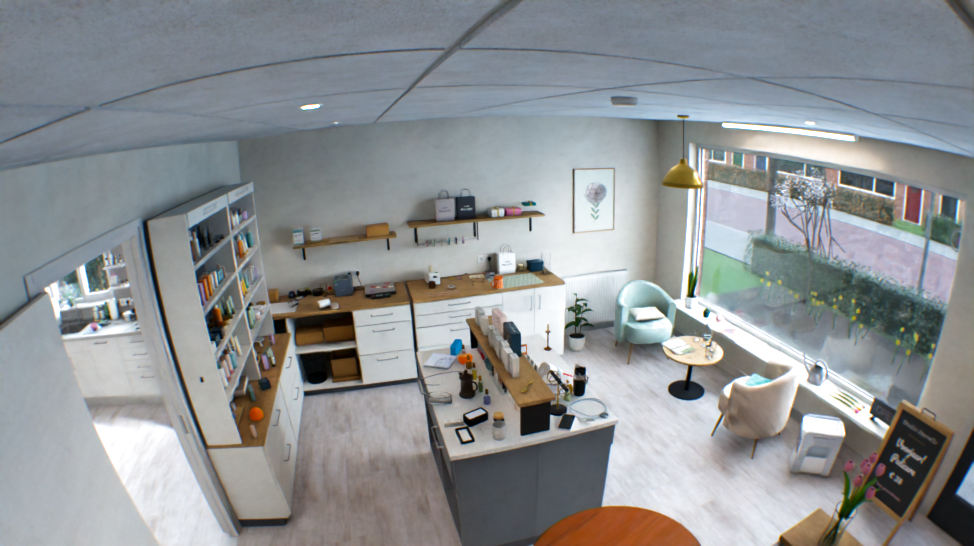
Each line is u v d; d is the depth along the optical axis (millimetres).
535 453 2385
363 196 4570
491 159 4811
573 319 5511
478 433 2412
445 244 4942
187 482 2958
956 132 796
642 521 1875
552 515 2581
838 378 3114
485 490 2375
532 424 2369
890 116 922
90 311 3947
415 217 4775
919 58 306
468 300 4519
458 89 1391
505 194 4960
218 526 2572
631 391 4332
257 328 3410
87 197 1386
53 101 369
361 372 4695
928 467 1680
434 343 4552
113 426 3482
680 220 5099
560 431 2394
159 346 2071
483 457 2301
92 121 629
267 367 3384
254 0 297
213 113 1117
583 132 4988
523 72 1005
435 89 1344
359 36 512
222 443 2421
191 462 2328
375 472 3344
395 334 4418
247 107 1152
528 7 425
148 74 440
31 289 957
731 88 1063
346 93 1209
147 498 2661
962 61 250
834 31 332
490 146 4769
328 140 4313
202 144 2992
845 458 2817
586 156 5078
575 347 5181
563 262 5370
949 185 1813
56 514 745
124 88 467
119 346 3679
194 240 2295
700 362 3863
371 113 2483
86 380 3621
